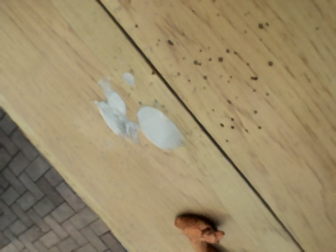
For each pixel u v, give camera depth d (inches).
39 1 7.94
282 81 6.64
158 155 8.62
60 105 9.13
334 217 7.49
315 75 6.34
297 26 6.09
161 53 7.35
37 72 8.93
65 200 63.23
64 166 10.15
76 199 61.60
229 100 7.23
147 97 7.98
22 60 8.95
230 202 8.41
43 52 8.57
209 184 8.41
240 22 6.45
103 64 8.04
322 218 7.62
